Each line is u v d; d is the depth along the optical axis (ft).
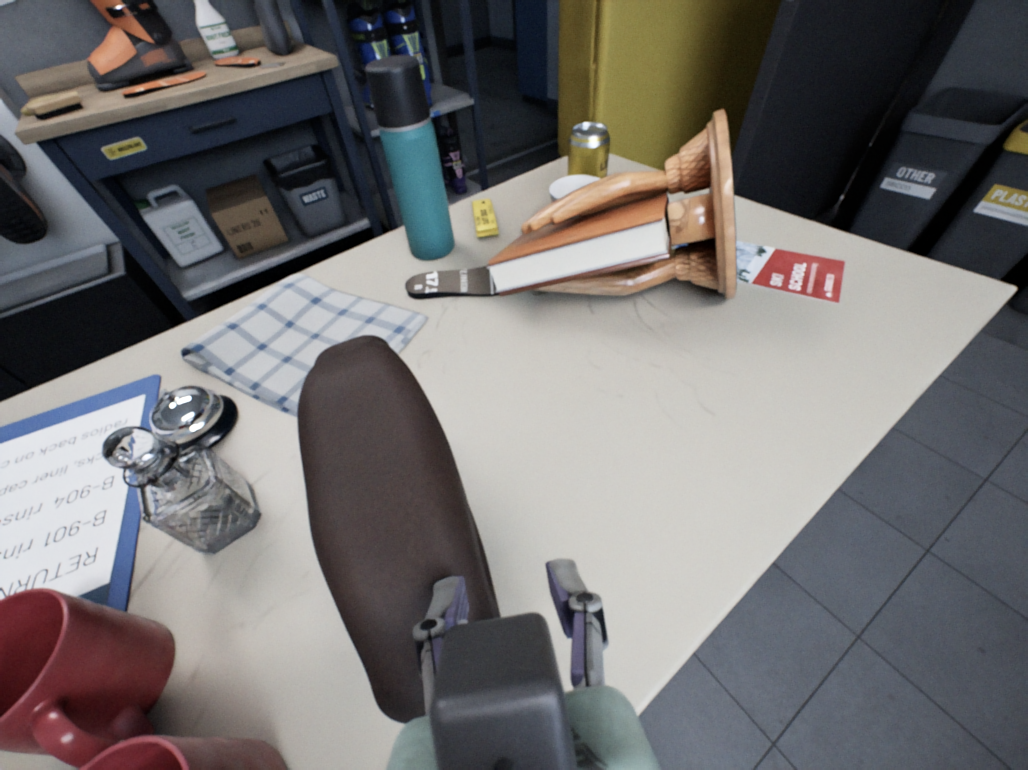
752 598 3.157
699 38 4.895
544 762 0.220
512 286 1.680
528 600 1.071
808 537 3.405
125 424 1.586
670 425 1.376
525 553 1.150
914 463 3.735
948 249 4.976
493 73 13.819
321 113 4.974
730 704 2.769
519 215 2.380
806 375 1.457
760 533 1.126
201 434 1.464
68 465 1.481
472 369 1.624
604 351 1.621
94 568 1.220
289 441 1.477
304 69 4.565
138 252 4.721
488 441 1.401
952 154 4.582
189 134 4.407
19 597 0.882
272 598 1.130
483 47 16.504
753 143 4.185
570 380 1.542
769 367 1.495
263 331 1.833
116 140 4.130
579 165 2.201
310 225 5.884
